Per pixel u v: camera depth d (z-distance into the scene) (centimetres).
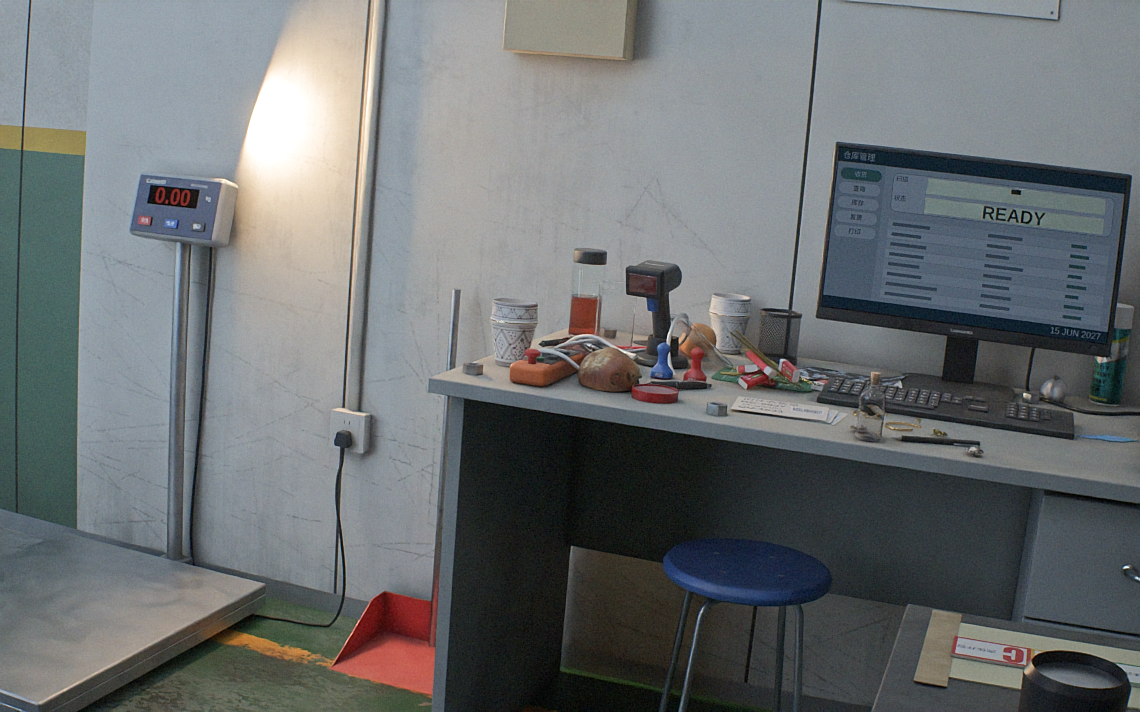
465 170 289.3
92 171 323.0
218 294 314.5
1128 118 242.6
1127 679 51.4
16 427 341.6
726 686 283.9
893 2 254.3
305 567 315.7
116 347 326.8
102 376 329.4
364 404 304.7
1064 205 232.2
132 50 314.8
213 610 287.2
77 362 331.7
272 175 305.6
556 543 279.5
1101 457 200.9
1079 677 52.5
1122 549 188.8
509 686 263.5
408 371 299.9
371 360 302.7
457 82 287.5
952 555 257.9
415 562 305.4
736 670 282.7
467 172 289.2
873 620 271.4
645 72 273.4
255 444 316.1
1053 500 191.5
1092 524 189.9
